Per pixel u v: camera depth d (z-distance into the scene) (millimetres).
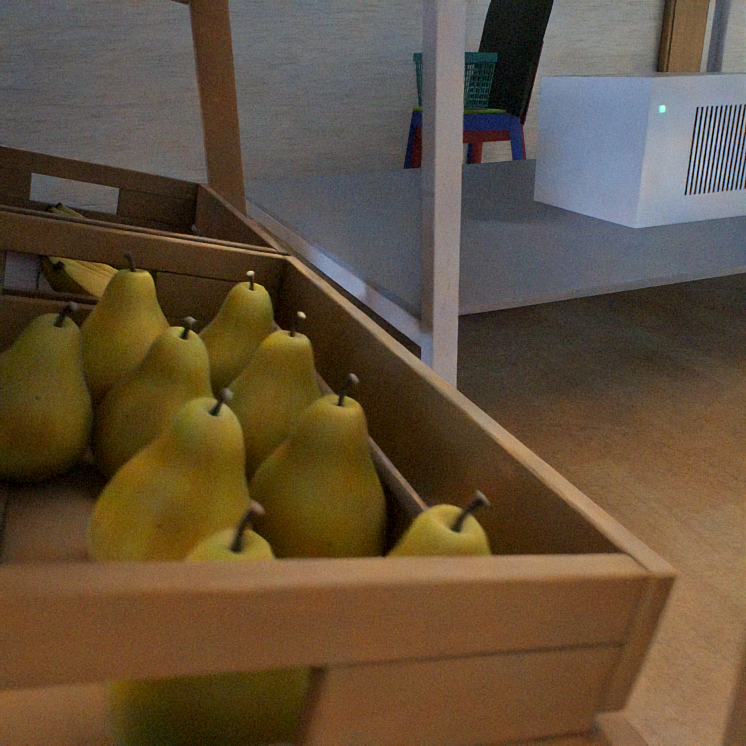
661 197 1228
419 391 315
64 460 342
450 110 743
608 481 930
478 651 177
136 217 840
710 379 1213
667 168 1212
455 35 717
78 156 2327
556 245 1136
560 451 1004
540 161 1452
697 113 1194
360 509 302
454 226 790
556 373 1253
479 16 2618
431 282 810
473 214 1381
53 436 331
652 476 939
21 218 444
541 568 180
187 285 494
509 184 1700
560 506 226
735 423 1067
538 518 235
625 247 1113
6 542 306
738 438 1025
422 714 178
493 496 258
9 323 463
